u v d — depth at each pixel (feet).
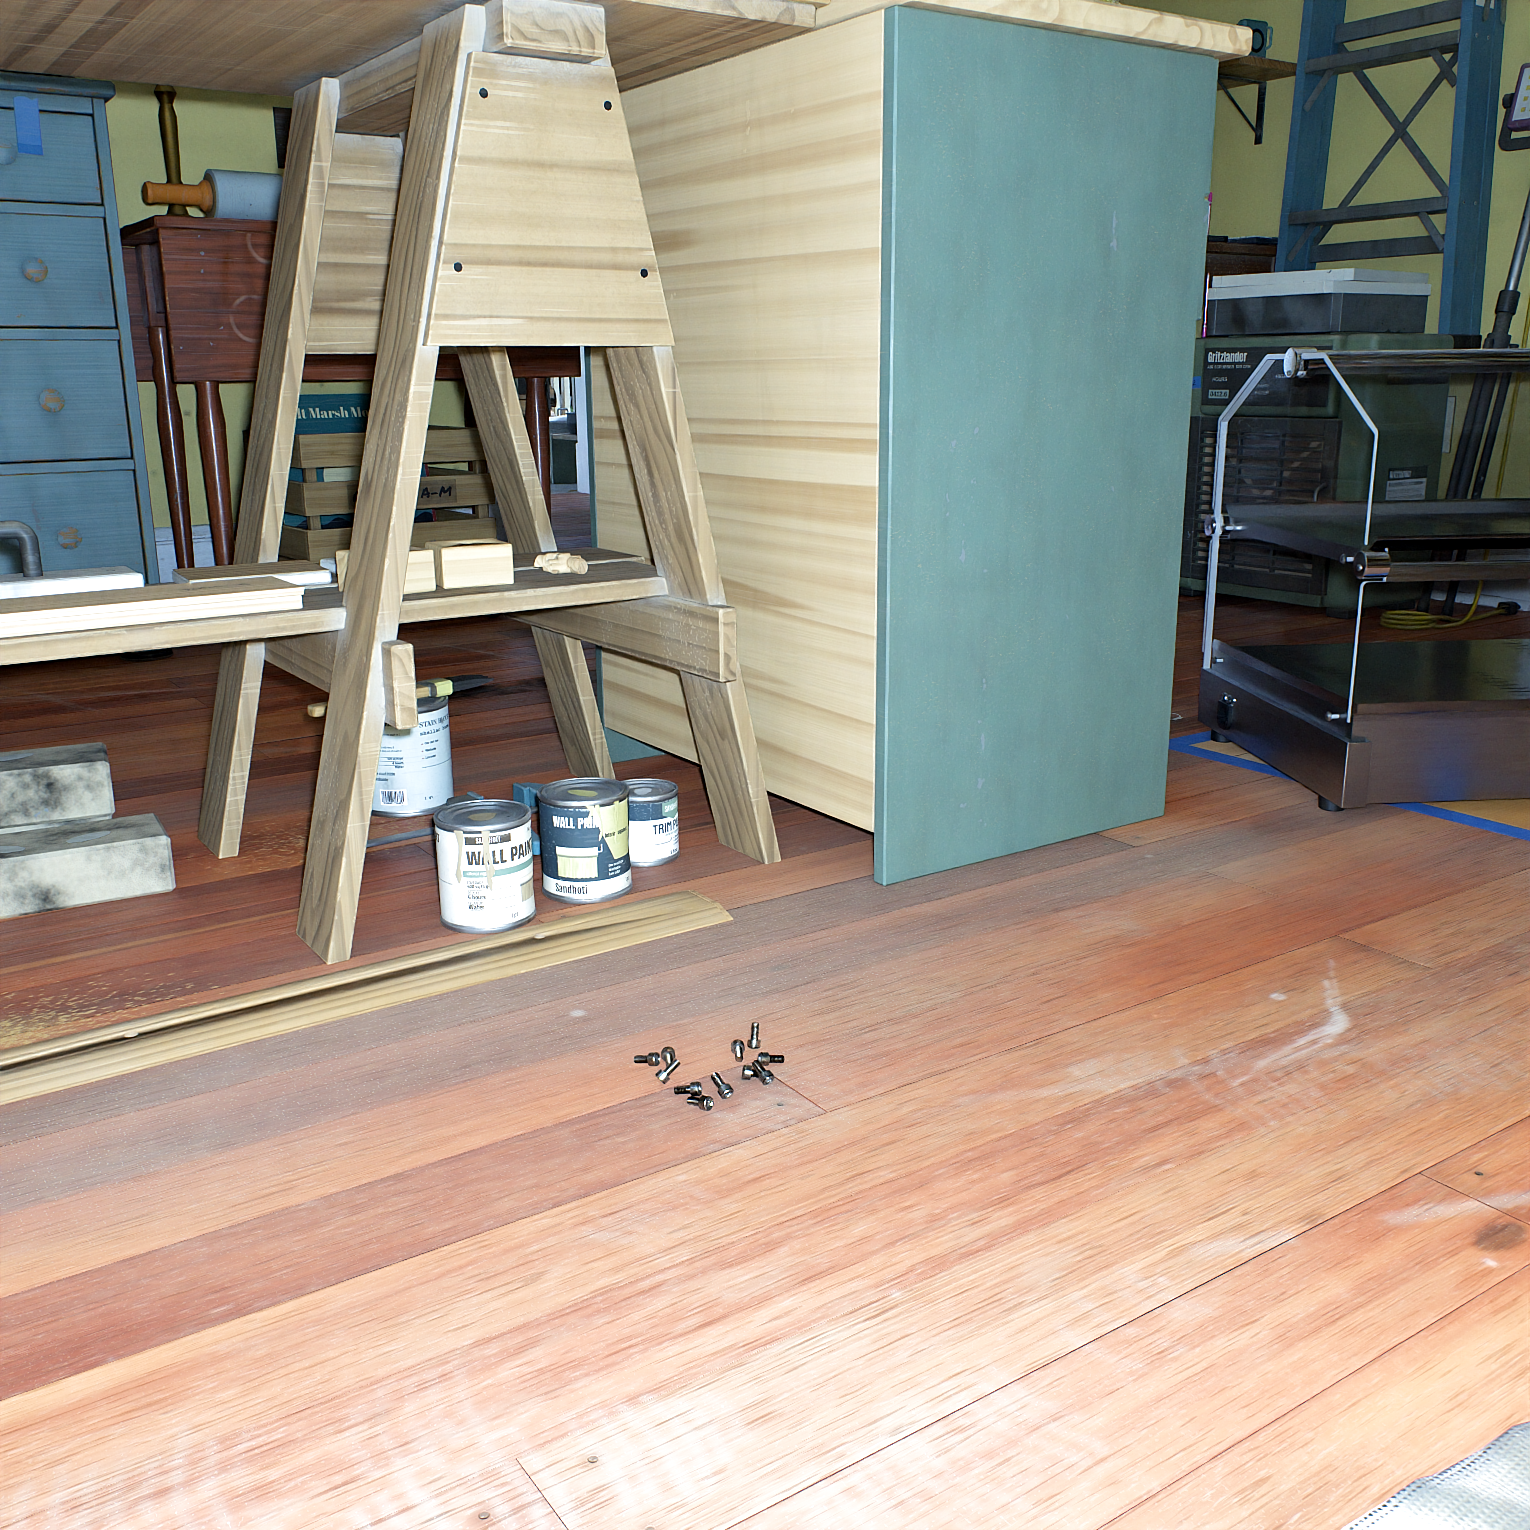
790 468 4.733
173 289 8.156
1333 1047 3.534
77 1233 2.817
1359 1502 2.120
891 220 4.151
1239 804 5.502
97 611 3.813
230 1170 3.036
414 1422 2.300
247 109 9.686
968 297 4.352
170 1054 3.529
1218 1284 2.627
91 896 4.558
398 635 9.243
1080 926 4.317
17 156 7.629
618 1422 2.295
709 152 4.838
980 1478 2.173
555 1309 2.575
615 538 5.770
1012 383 4.519
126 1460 2.226
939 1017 3.719
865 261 4.271
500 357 5.170
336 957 4.092
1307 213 10.295
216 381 8.535
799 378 4.620
